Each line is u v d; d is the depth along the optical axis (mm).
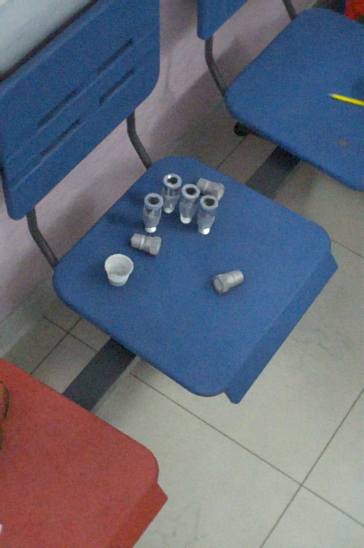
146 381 2168
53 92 1583
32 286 2146
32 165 1631
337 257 2419
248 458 2089
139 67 1793
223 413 2143
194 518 2001
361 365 2250
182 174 1944
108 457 1588
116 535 1522
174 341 1725
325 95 2112
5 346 2171
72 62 1591
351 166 2004
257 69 2136
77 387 1724
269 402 2170
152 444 2084
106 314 1741
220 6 1960
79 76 1628
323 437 2136
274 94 2098
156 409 2132
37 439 1593
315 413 2167
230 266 1829
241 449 2099
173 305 1767
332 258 1885
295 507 2037
